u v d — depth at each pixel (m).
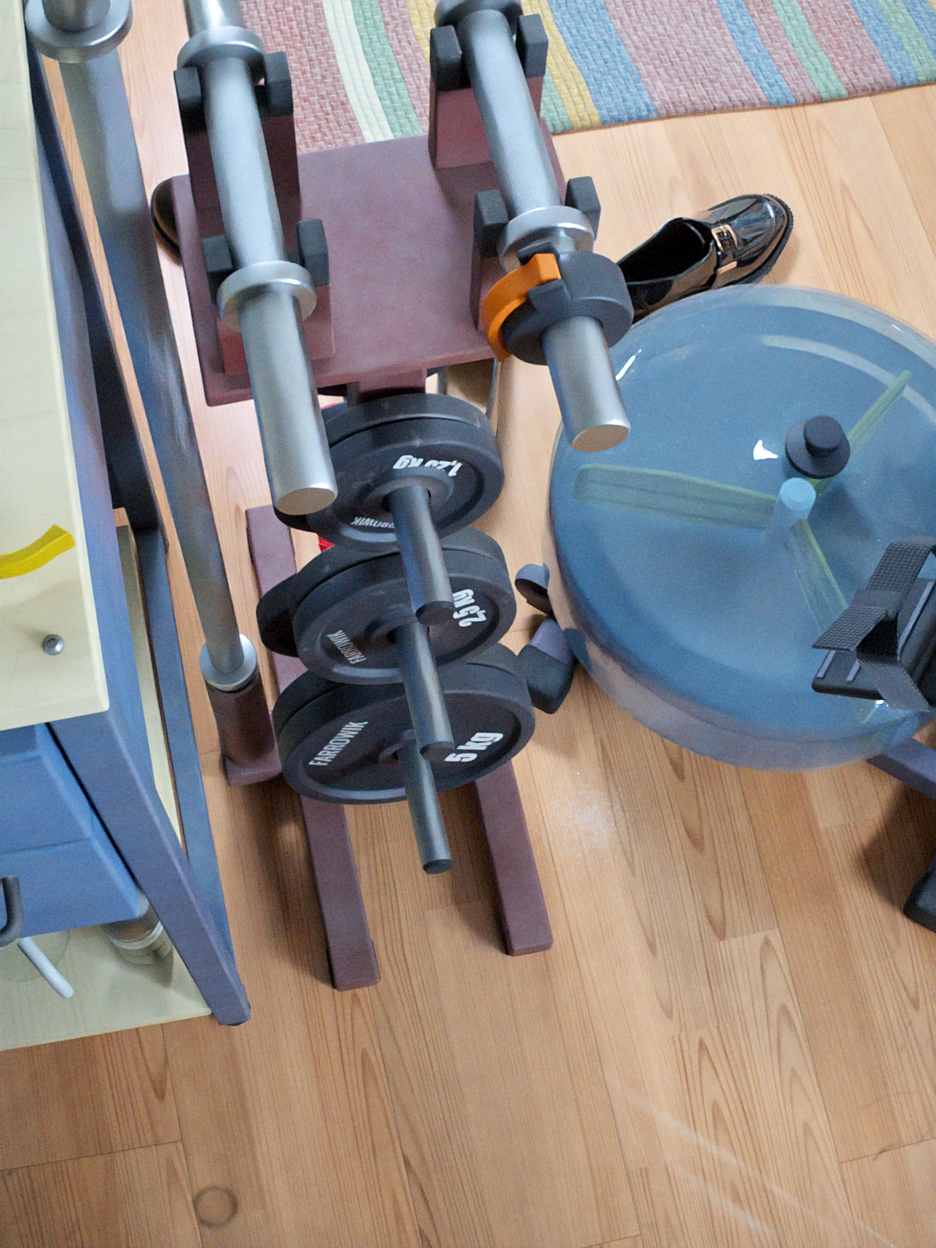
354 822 1.708
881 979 1.658
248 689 1.510
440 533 1.172
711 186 1.998
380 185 1.012
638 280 1.911
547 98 2.032
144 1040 1.623
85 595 0.817
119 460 1.604
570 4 2.093
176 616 1.785
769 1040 1.634
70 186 1.234
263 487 1.841
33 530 0.828
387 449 1.072
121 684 1.083
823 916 1.681
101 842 1.008
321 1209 1.567
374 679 1.361
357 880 1.645
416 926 1.671
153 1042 1.622
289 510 0.839
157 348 1.015
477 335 0.975
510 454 1.861
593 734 1.747
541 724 1.750
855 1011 1.646
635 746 1.743
